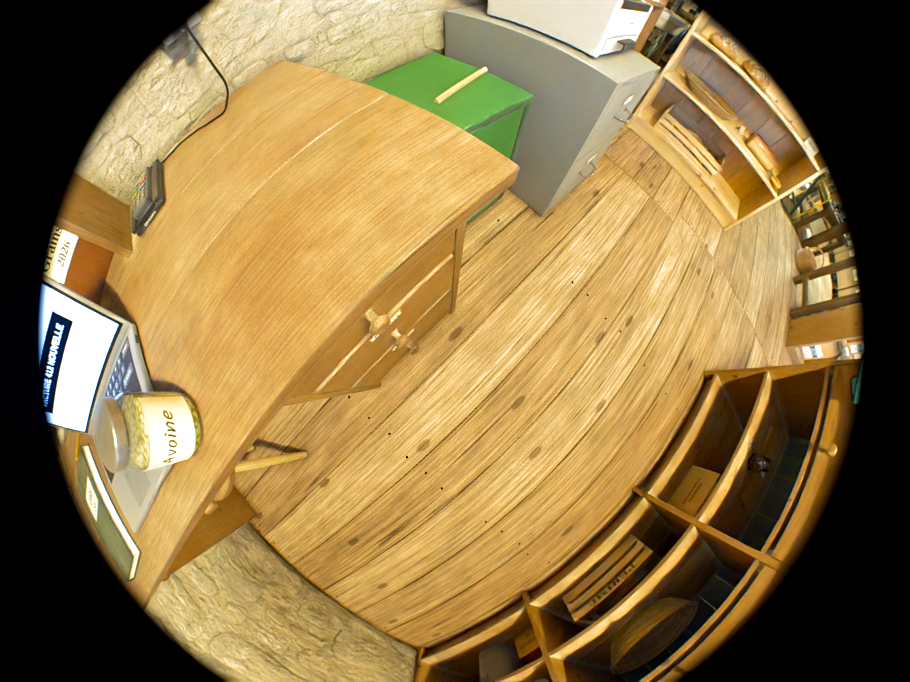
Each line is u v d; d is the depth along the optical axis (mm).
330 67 419
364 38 395
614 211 1084
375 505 905
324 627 622
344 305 228
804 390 404
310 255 234
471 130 519
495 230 1052
